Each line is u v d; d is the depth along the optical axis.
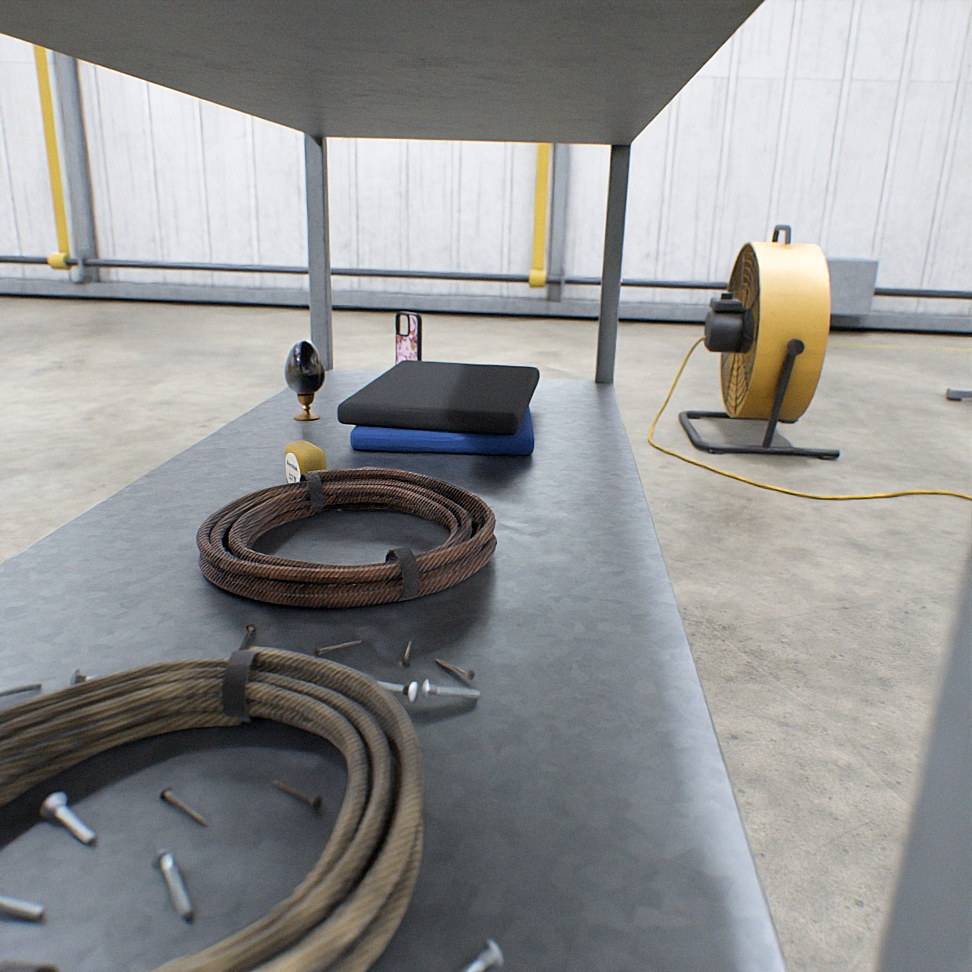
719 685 1.101
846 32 4.434
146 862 0.459
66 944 0.407
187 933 0.415
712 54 0.739
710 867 0.468
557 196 4.732
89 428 2.251
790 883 0.774
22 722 0.519
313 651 0.683
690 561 1.499
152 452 2.052
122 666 0.652
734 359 2.352
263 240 5.006
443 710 0.608
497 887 0.449
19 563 0.831
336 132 1.600
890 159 4.597
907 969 0.200
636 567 0.869
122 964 0.397
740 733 0.999
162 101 4.813
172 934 0.414
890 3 4.378
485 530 0.839
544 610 0.767
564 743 0.574
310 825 0.490
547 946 0.414
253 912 0.429
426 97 1.074
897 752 0.972
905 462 2.177
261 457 1.209
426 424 1.239
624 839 0.487
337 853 0.427
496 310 4.943
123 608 0.745
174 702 0.564
